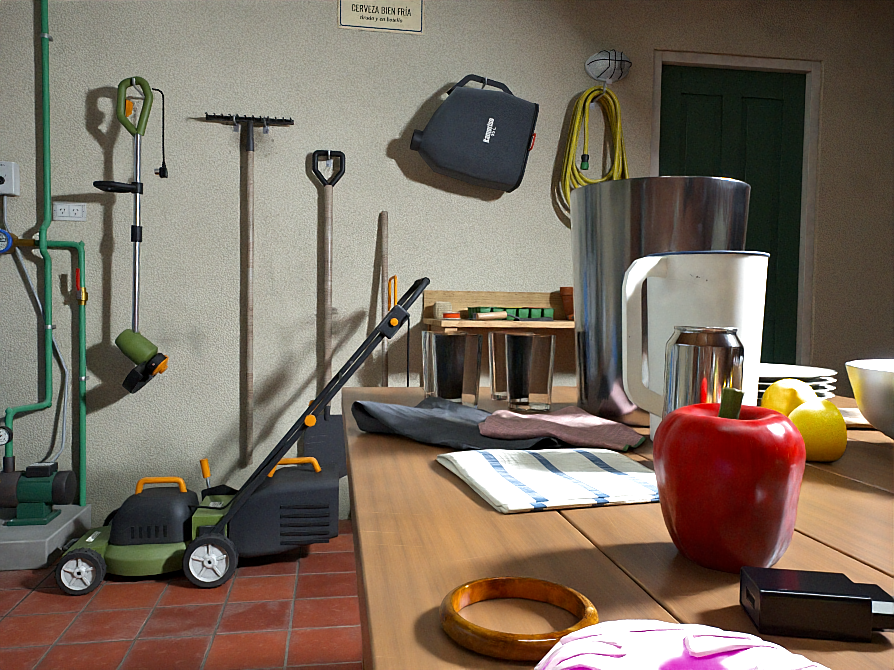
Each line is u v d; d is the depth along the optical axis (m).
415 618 0.317
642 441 0.734
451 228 2.969
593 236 0.877
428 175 2.944
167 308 2.799
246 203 2.831
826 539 0.438
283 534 2.321
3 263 2.698
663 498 0.395
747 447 0.355
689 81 3.167
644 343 0.843
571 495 0.509
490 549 0.409
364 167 2.901
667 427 0.391
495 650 0.278
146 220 2.773
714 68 3.183
